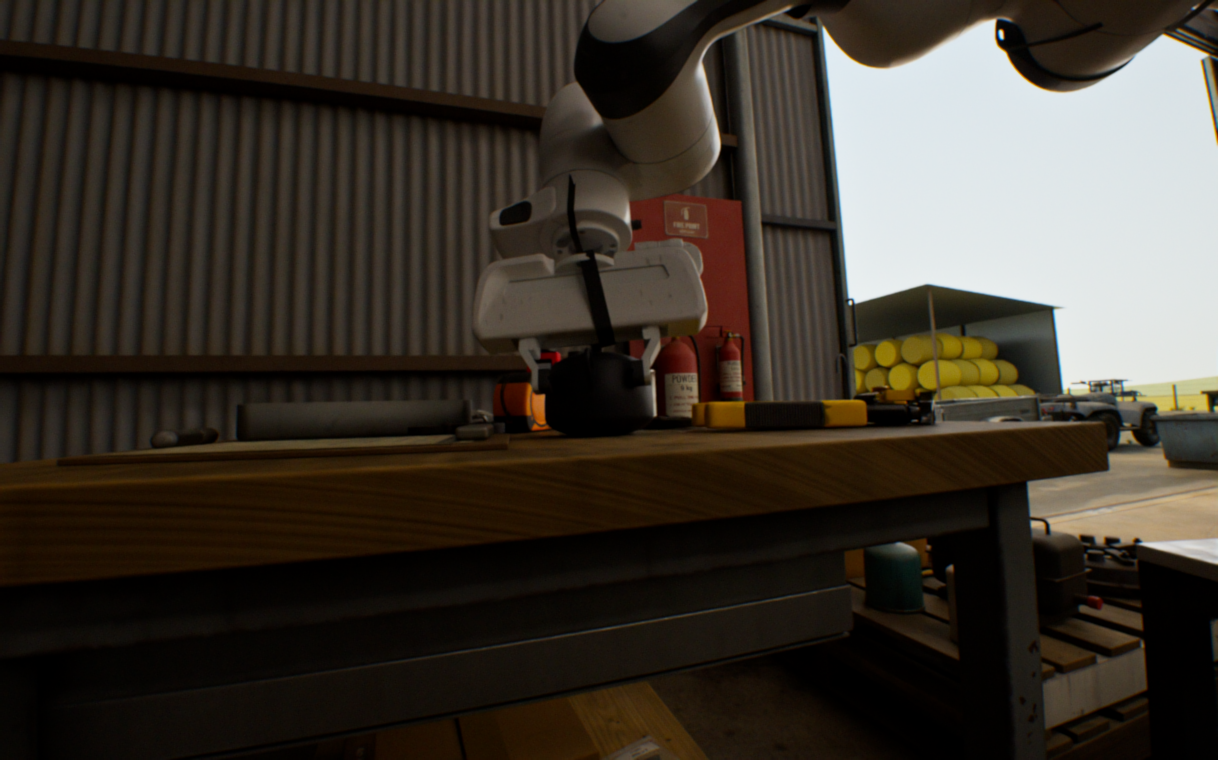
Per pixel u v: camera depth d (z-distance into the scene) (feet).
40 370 5.583
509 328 1.391
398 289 7.202
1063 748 3.240
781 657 5.486
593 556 0.886
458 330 7.409
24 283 5.903
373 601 0.776
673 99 1.293
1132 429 25.164
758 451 0.859
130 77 6.317
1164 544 1.538
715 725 4.416
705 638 1.100
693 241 8.226
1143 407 24.781
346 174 7.151
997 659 1.161
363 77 7.317
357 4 7.418
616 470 0.781
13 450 5.716
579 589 0.876
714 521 0.962
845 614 1.214
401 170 7.387
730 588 1.145
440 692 0.932
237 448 1.012
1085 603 3.872
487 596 0.827
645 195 1.646
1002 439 1.040
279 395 6.619
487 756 1.930
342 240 7.036
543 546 0.862
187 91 6.611
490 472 0.724
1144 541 9.088
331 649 0.899
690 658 1.085
